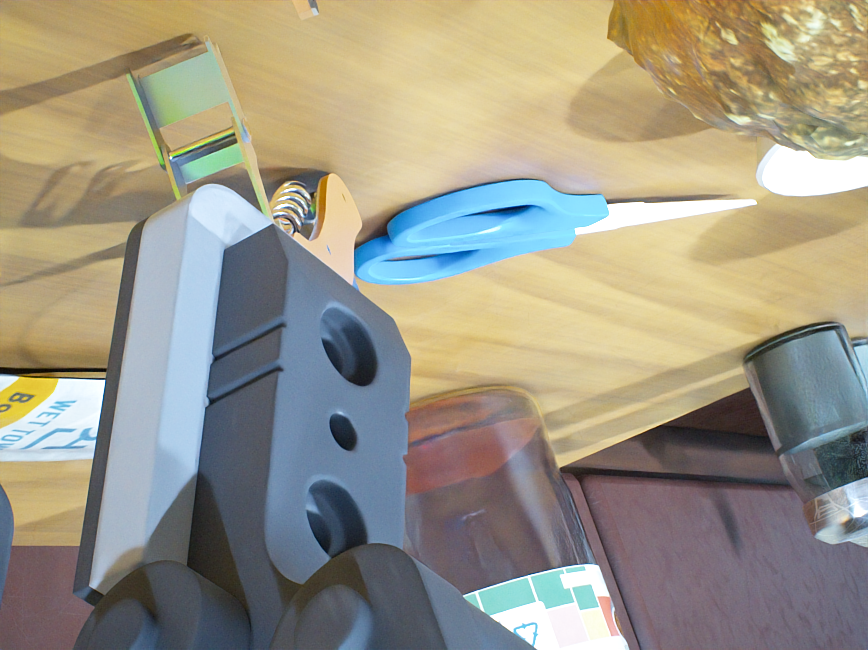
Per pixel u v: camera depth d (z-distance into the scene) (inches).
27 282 22.11
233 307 6.65
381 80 20.09
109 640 5.70
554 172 24.28
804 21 14.52
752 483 110.30
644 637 87.46
